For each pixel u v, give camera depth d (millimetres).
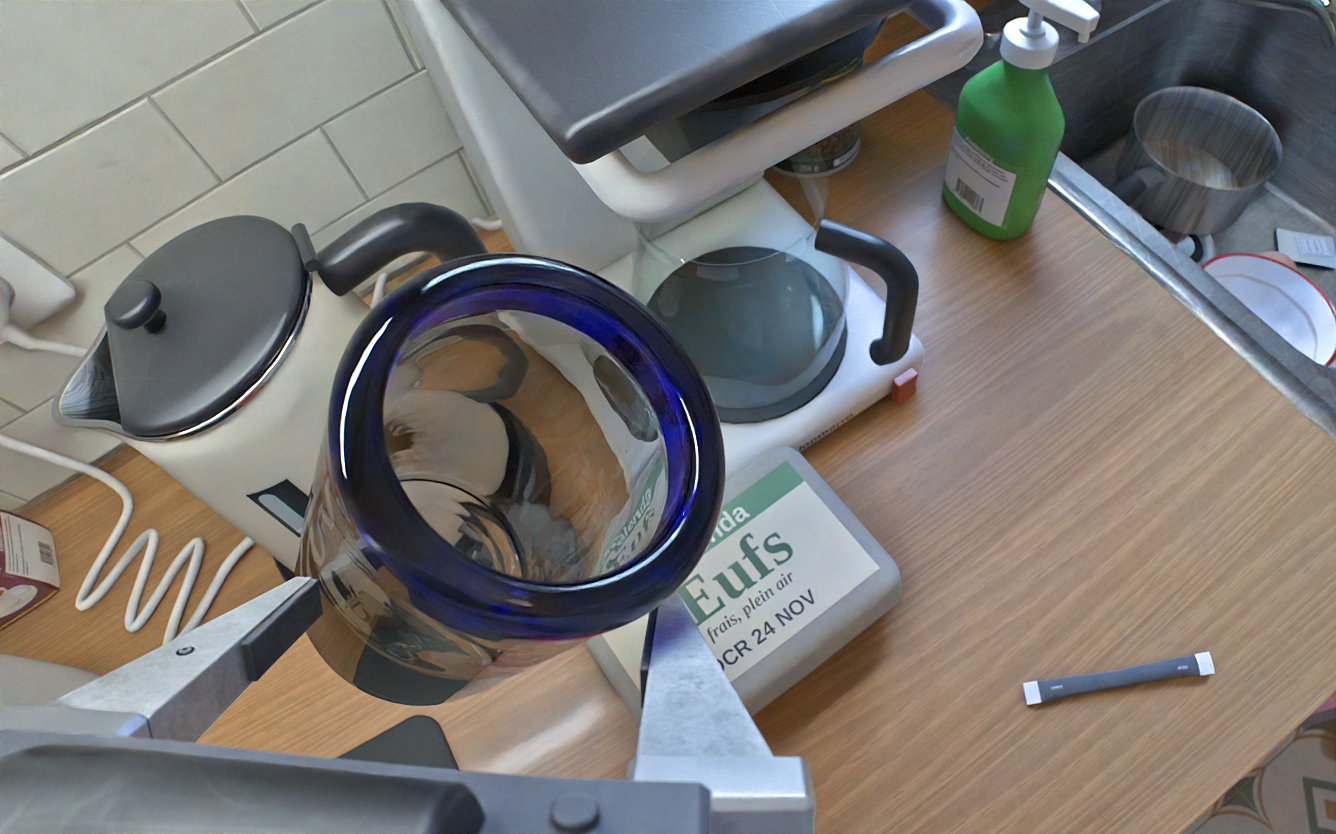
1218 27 695
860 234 352
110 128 391
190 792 71
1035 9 391
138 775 73
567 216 458
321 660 452
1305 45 642
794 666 359
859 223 561
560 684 430
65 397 309
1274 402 451
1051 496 444
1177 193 682
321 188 502
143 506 524
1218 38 703
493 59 218
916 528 447
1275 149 672
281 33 409
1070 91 670
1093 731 378
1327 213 698
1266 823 1045
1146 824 353
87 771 74
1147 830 351
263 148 455
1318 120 663
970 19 254
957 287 524
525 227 450
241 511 343
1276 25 654
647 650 150
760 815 103
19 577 469
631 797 91
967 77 622
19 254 401
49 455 471
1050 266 522
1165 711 377
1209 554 413
